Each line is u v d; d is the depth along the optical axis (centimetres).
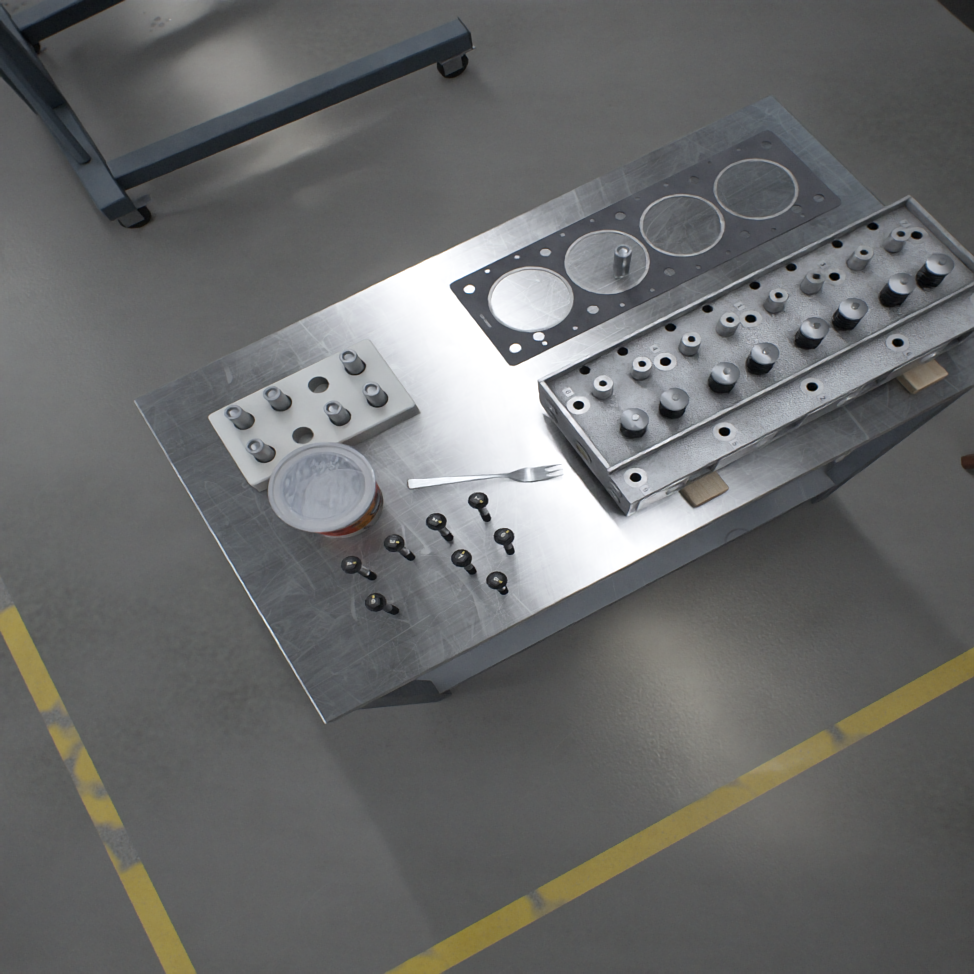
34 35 227.9
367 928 167.8
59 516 198.5
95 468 201.6
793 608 181.1
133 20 242.9
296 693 182.6
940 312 99.2
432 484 104.2
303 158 224.6
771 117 119.3
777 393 97.5
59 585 193.4
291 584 103.6
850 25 225.9
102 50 240.3
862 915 162.8
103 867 174.5
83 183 208.2
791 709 175.0
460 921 167.1
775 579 183.2
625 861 168.3
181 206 222.5
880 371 97.4
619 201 116.7
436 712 179.4
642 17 231.2
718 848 168.0
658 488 95.0
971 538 183.1
